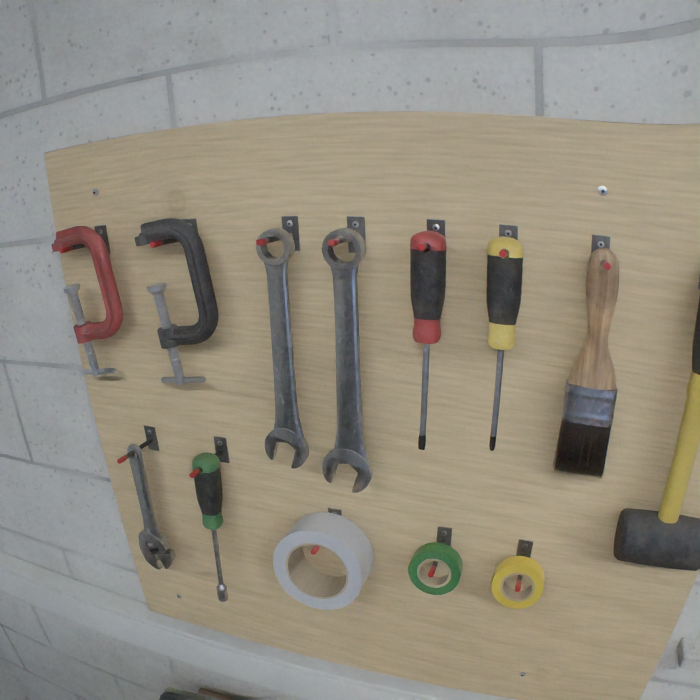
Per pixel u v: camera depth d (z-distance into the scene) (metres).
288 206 0.604
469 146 0.500
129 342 0.778
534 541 0.680
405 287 0.599
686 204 0.439
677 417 0.535
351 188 0.568
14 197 0.781
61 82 0.659
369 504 0.751
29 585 1.213
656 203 0.450
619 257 0.491
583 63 0.444
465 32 0.471
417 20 0.482
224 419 0.777
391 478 0.720
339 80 0.545
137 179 0.654
